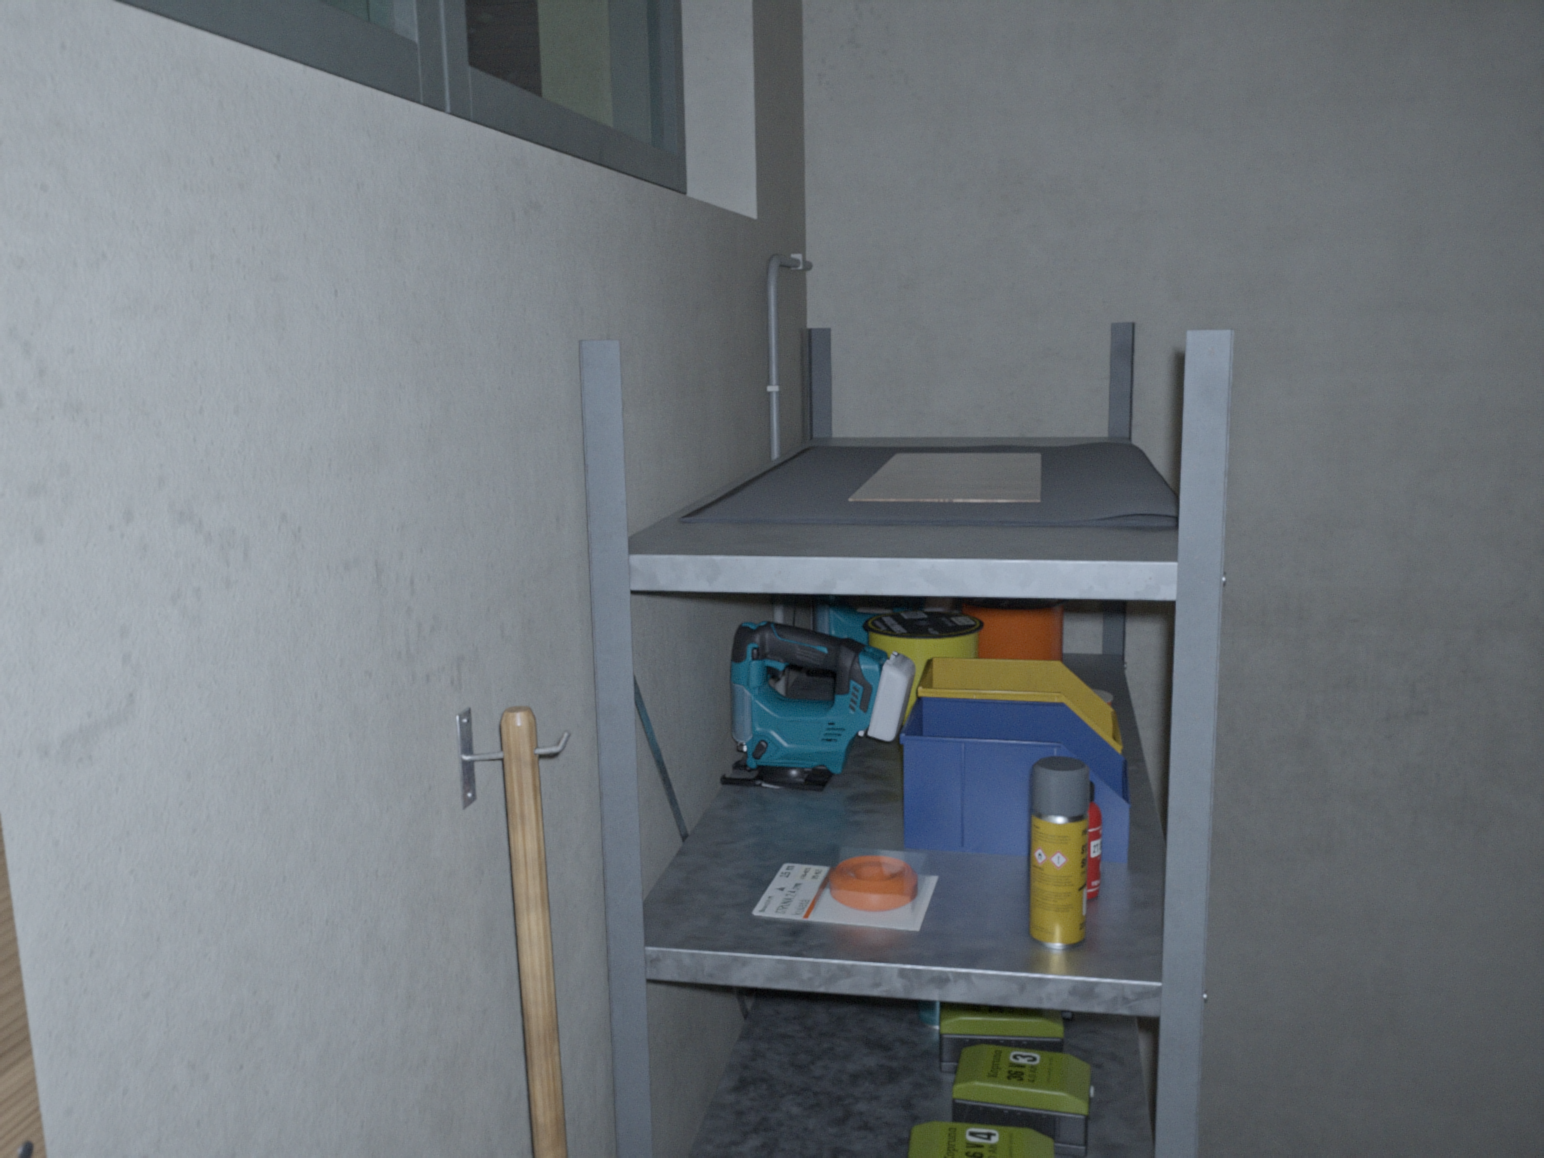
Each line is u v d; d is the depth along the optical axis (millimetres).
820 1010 1822
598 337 1201
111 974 579
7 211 514
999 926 1249
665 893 1335
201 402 635
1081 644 2286
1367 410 2130
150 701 602
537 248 1053
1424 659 2187
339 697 765
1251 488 2186
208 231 638
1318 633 2210
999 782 1401
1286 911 2308
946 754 1408
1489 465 2113
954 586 1105
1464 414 2105
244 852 676
